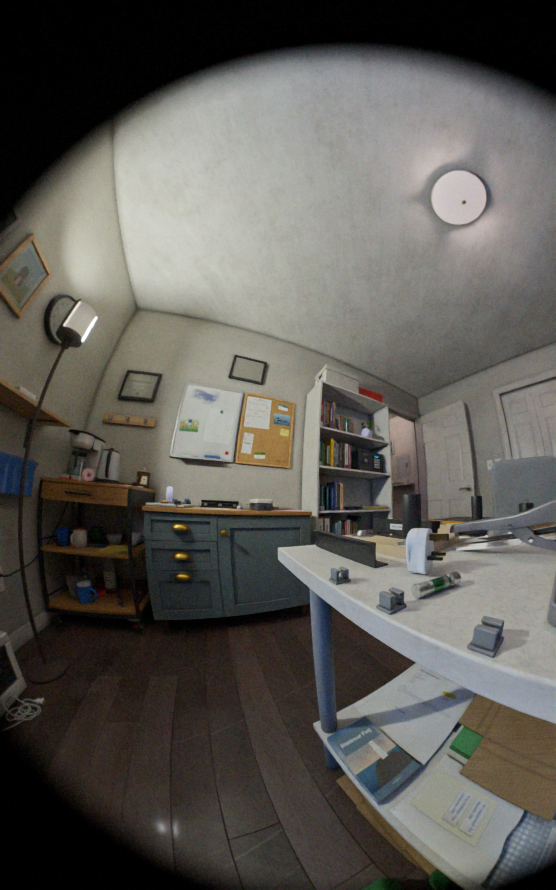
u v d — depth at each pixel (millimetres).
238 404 1447
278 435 1636
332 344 1859
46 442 375
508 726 176
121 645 435
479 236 618
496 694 51
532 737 126
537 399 1557
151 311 946
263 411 1571
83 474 519
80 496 492
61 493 417
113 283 470
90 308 292
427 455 2619
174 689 369
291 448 1708
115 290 521
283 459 1644
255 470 1506
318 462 1498
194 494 1209
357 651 820
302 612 1188
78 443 540
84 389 609
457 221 537
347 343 1849
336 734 243
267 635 902
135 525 916
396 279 1085
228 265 836
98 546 588
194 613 767
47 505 397
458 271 923
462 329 1499
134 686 288
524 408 1691
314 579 214
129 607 594
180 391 1171
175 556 759
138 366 944
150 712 230
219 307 1183
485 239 624
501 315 1211
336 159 289
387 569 231
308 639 912
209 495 1275
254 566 1024
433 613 119
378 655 781
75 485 476
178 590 750
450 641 85
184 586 774
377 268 1003
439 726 243
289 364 1761
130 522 662
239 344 1468
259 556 1051
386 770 152
